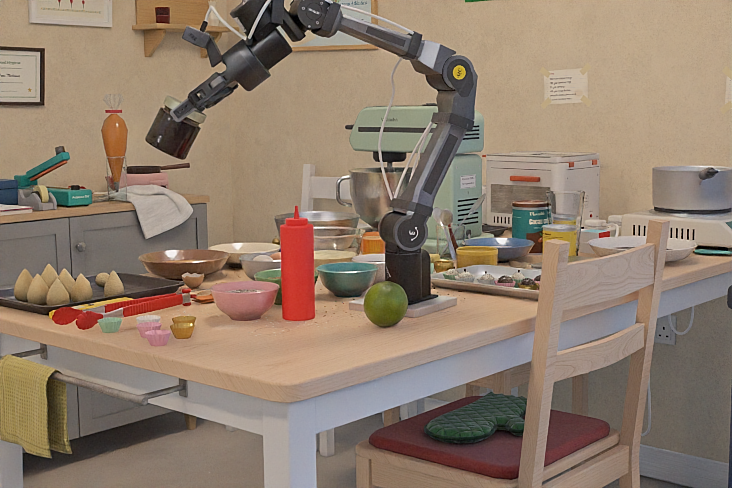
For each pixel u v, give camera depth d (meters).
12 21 3.541
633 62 3.101
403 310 1.739
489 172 2.991
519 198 2.933
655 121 3.076
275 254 2.181
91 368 1.804
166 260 2.332
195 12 4.082
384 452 2.062
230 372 1.486
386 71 3.710
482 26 3.429
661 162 3.078
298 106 4.007
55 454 3.486
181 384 1.639
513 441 2.046
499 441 2.047
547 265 1.779
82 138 3.774
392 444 2.060
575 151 3.257
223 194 4.273
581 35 3.201
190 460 3.412
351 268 2.097
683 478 3.131
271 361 1.543
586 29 3.188
